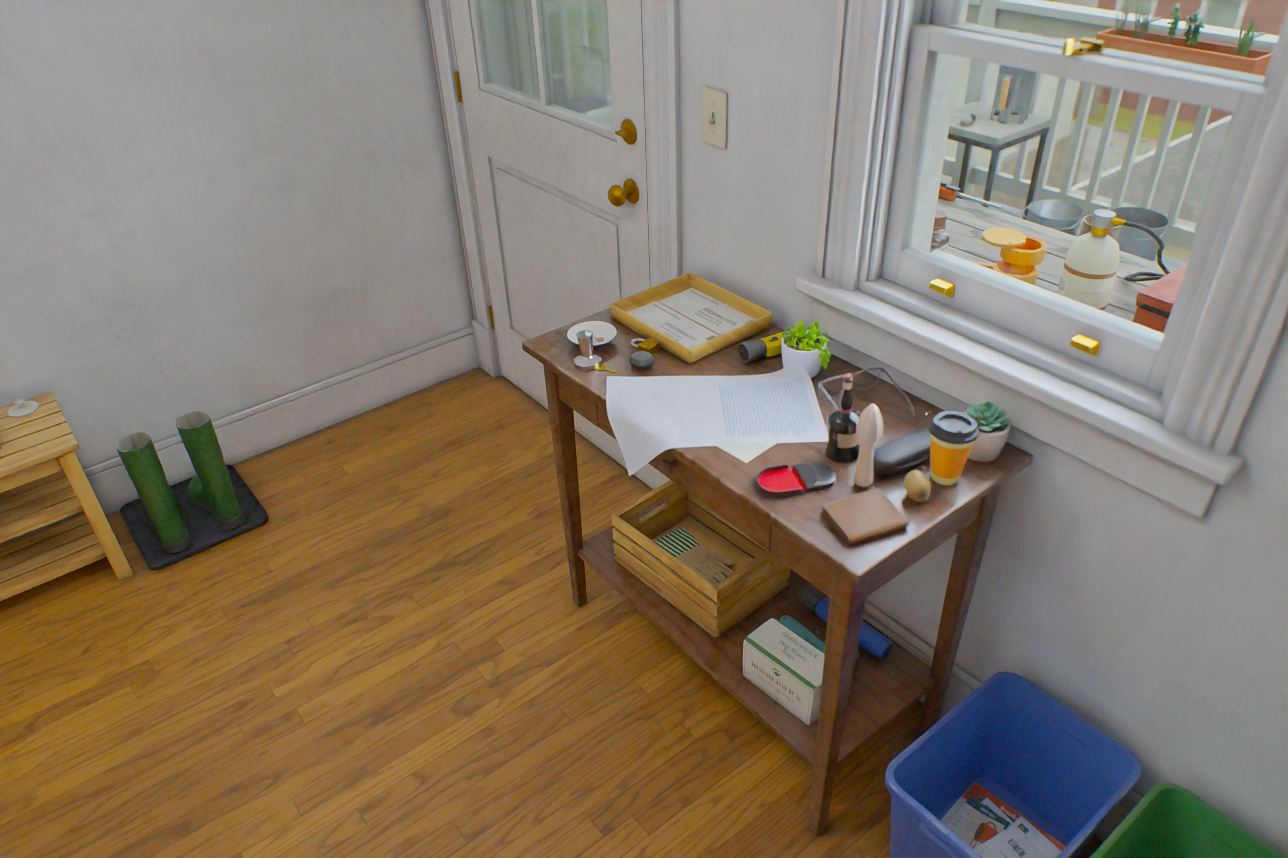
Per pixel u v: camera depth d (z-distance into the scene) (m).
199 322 2.777
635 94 2.175
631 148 2.268
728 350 1.966
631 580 2.257
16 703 2.250
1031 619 1.828
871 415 1.488
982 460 1.618
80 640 2.415
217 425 2.944
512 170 2.797
